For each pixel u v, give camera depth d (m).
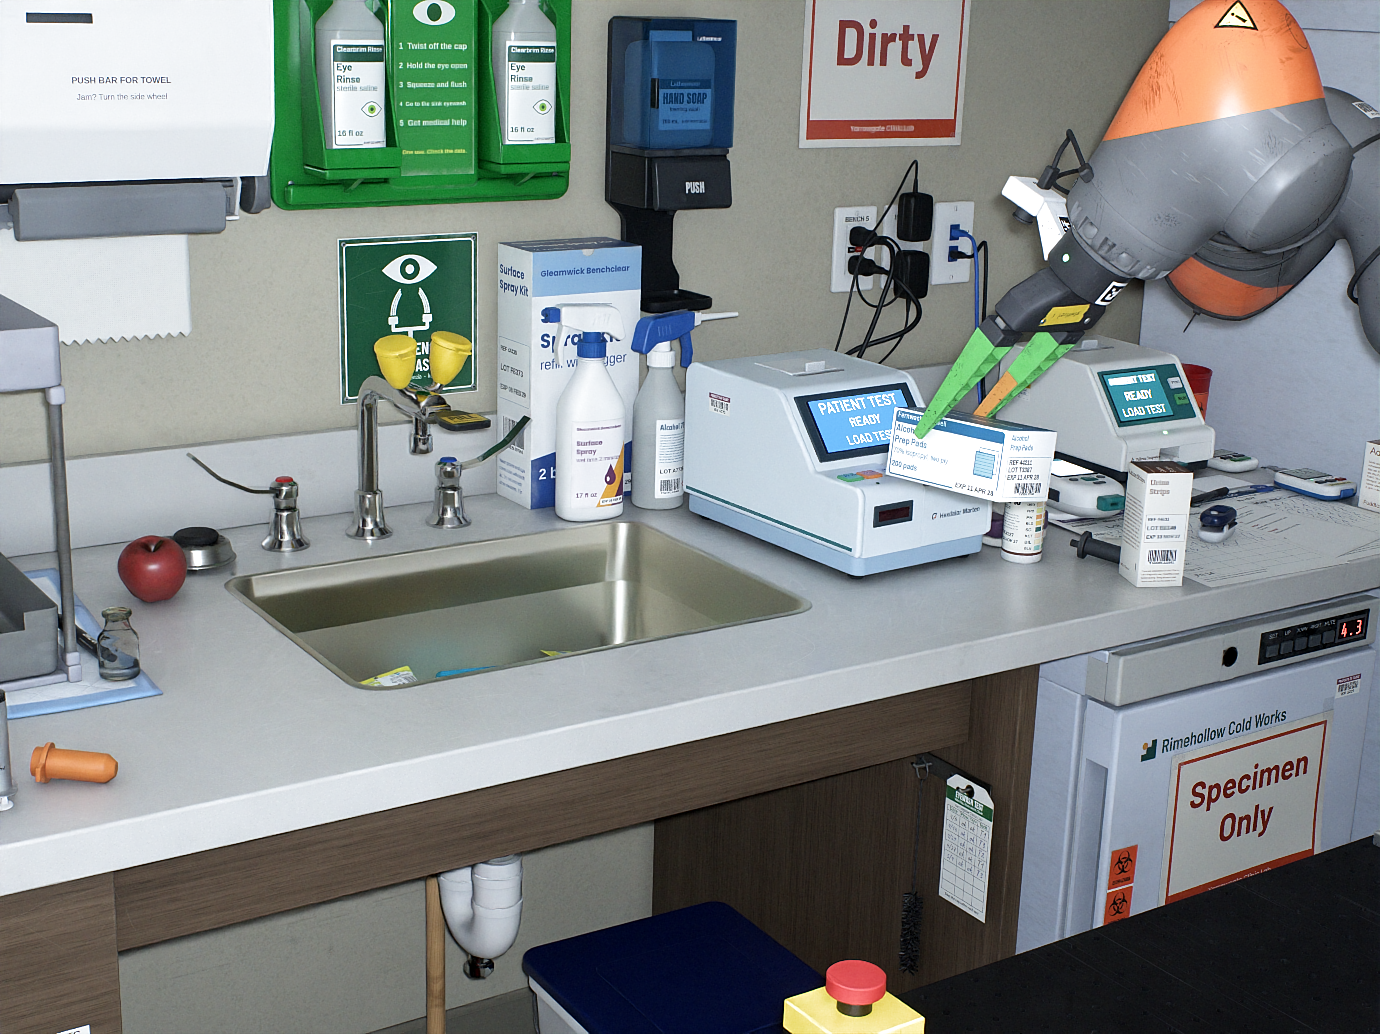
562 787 1.790
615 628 2.293
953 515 2.117
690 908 2.406
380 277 2.237
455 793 1.602
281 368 2.200
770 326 2.567
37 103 1.758
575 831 1.811
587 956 2.281
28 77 1.747
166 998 2.317
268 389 2.197
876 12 2.535
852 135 2.562
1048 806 2.239
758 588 2.062
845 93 2.540
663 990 2.205
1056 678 2.200
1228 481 2.533
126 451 2.115
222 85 1.847
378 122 2.119
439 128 2.201
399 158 2.134
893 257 2.529
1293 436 2.619
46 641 1.687
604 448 2.243
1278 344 2.621
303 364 2.213
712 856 2.546
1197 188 1.336
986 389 2.782
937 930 2.160
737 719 1.750
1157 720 2.161
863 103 2.560
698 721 1.726
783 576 2.080
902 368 2.696
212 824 1.485
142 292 1.978
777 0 2.447
